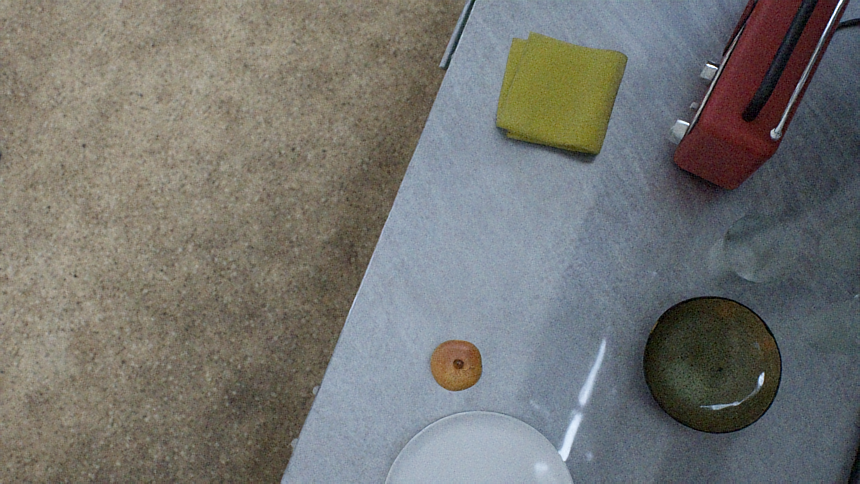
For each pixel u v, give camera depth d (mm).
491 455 904
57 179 1911
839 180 962
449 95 987
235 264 1870
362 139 1916
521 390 926
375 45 1956
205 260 1873
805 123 975
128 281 1867
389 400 927
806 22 796
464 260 953
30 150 1924
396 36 1959
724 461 910
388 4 1973
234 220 1888
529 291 946
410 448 903
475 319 941
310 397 1817
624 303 941
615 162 970
